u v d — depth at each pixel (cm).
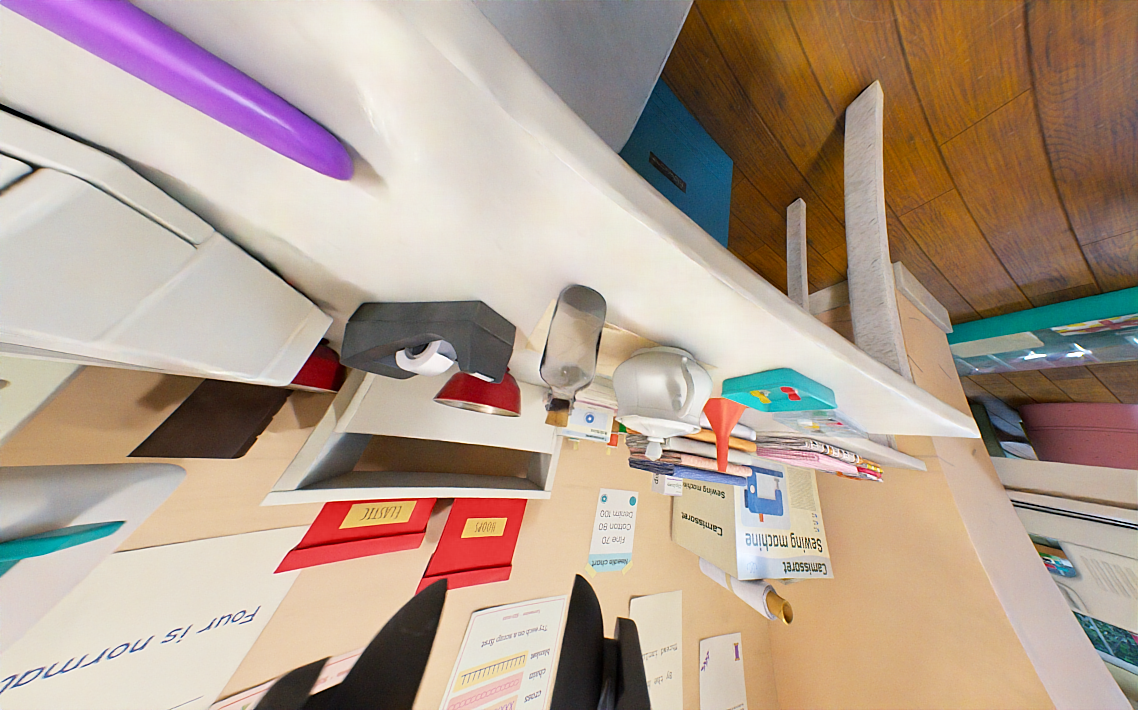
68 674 41.1
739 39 57.9
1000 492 98.6
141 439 44.4
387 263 19.7
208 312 19.9
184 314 18.9
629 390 24.0
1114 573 105.3
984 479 94.7
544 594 64.0
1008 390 188.1
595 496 75.1
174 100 12.9
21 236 14.3
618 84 29.8
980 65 61.8
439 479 48.3
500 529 51.0
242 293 21.1
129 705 42.2
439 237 16.1
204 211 18.8
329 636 48.3
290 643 46.8
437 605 7.0
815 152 71.9
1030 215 86.5
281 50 10.3
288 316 24.9
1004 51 60.8
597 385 37.7
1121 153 75.7
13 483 18.1
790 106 65.0
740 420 54.2
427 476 50.2
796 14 55.7
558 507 69.0
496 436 45.4
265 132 11.2
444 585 7.6
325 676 47.8
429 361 23.8
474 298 22.2
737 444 53.3
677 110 64.2
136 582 42.8
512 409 37.2
